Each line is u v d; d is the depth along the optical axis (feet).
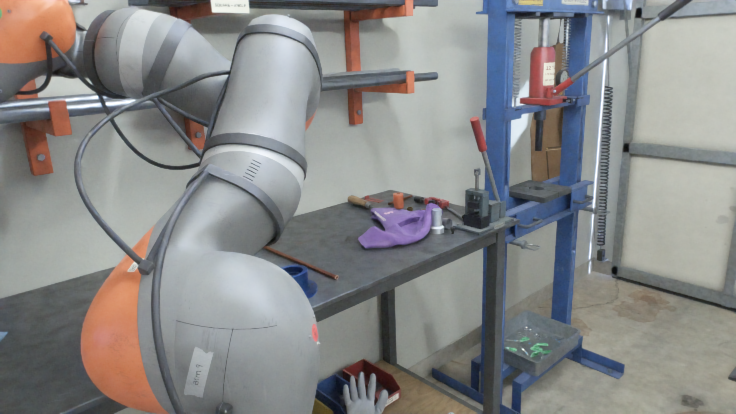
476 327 8.492
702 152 9.023
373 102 6.157
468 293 8.169
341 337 6.480
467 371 7.865
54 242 4.159
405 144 6.642
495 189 5.082
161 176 4.637
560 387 7.420
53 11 2.582
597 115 10.039
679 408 6.909
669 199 9.673
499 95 5.929
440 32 6.713
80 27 2.994
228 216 2.032
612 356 8.096
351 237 4.904
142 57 2.527
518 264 9.034
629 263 10.470
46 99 3.706
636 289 10.220
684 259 9.703
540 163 8.752
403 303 7.161
